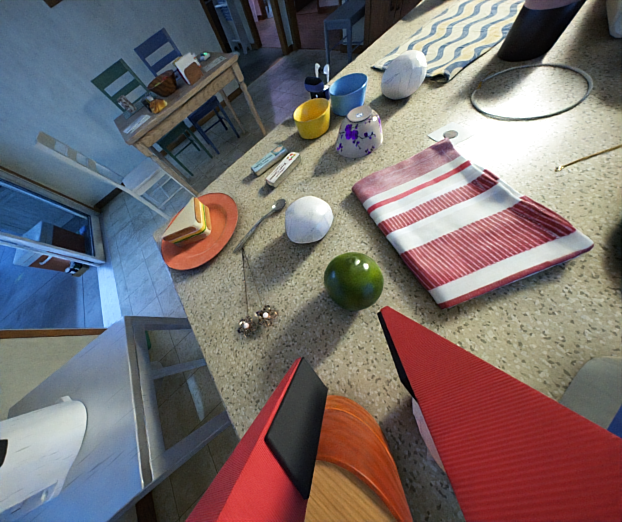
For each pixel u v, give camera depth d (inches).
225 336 9.89
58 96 73.47
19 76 65.95
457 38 14.52
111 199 104.21
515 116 10.25
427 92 13.16
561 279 6.83
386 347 7.56
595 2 12.01
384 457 4.86
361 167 12.04
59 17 64.11
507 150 9.56
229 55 53.48
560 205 7.83
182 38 84.91
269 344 9.02
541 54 11.37
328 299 9.08
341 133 12.10
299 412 2.06
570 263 6.95
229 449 37.68
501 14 14.15
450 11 16.33
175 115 52.80
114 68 64.45
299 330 8.87
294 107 87.12
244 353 9.20
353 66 17.72
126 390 13.76
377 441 5.36
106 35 72.03
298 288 9.80
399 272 8.63
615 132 8.39
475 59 13.11
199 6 82.38
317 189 12.38
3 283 100.62
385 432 6.52
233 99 112.55
